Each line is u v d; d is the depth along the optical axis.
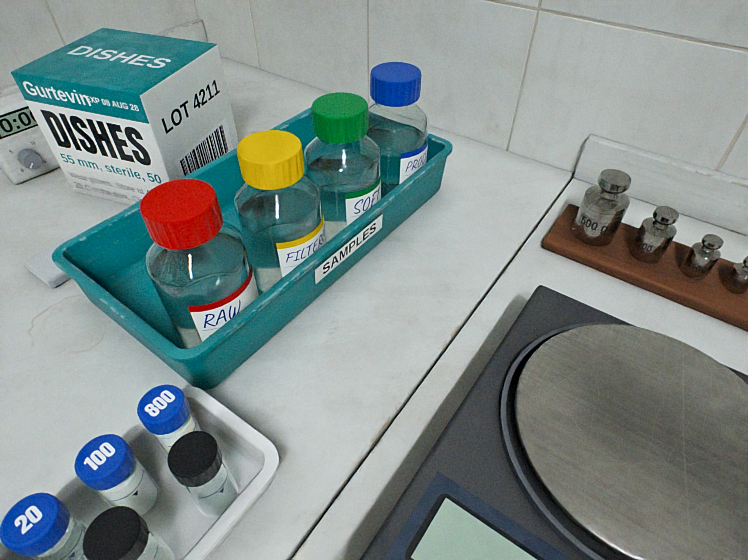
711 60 0.422
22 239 0.474
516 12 0.492
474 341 0.387
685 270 0.420
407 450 0.324
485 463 0.267
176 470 0.249
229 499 0.289
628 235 0.459
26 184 0.539
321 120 0.378
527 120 0.552
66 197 0.522
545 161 0.569
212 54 0.479
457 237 0.475
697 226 0.487
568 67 0.493
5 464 0.317
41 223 0.491
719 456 0.255
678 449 0.258
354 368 0.369
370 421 0.339
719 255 0.404
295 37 0.680
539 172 0.555
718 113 0.442
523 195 0.524
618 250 0.444
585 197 0.433
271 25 0.692
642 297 0.420
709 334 0.392
